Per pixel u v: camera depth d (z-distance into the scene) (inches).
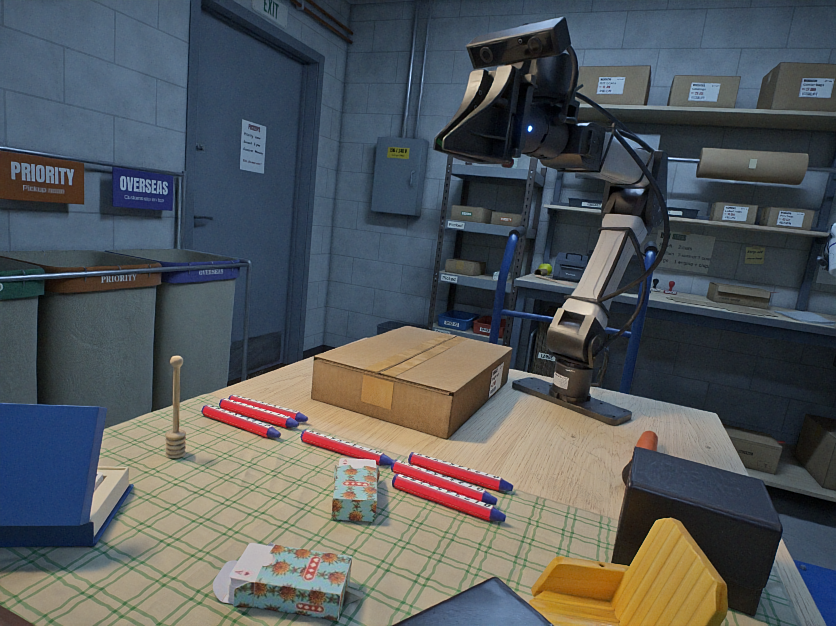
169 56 87.94
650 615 12.93
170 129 90.89
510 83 21.35
